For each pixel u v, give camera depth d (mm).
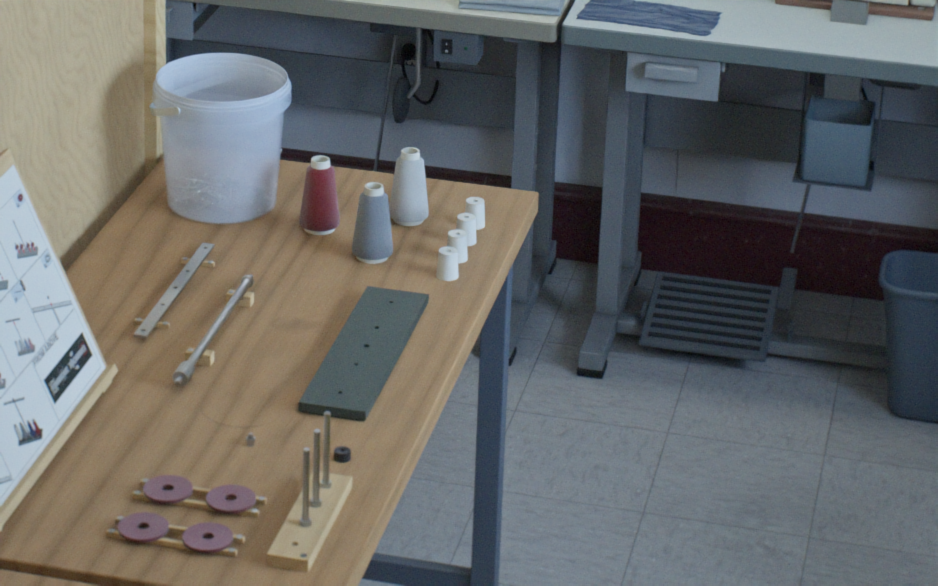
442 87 5587
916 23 5029
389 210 3884
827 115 5184
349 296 3649
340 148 5806
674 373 5260
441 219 3900
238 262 3741
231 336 3525
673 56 4931
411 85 5603
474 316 3602
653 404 5135
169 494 3113
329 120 5789
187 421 3303
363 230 3734
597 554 4613
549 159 5544
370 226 3729
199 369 3434
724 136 5470
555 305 5531
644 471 4890
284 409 3339
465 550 4612
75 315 3364
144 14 4018
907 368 5051
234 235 3826
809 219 5581
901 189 5522
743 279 5659
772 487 4849
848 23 5019
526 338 5384
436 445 4958
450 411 5084
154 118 4074
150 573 2971
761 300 5363
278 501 3127
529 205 3957
